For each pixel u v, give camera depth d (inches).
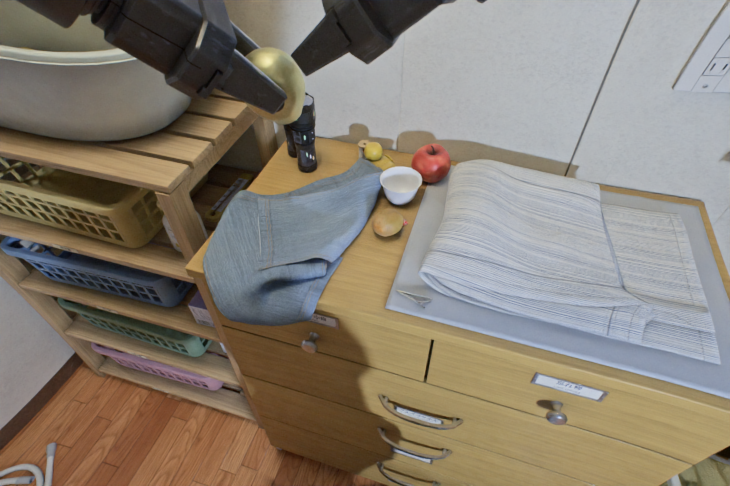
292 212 30.98
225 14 13.12
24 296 46.47
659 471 28.14
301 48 13.88
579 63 28.29
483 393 28.26
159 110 29.90
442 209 31.34
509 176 30.59
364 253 28.57
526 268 26.13
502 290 25.28
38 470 51.17
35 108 28.26
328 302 25.88
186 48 12.00
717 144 29.37
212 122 32.15
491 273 25.58
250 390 40.22
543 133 32.13
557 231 28.30
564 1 26.28
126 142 30.38
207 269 27.47
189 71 11.88
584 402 25.54
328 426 40.58
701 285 25.94
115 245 36.49
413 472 42.07
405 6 11.54
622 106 29.31
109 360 58.16
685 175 31.28
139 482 50.23
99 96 27.16
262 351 33.87
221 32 11.96
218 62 11.97
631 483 30.34
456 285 25.58
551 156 33.17
